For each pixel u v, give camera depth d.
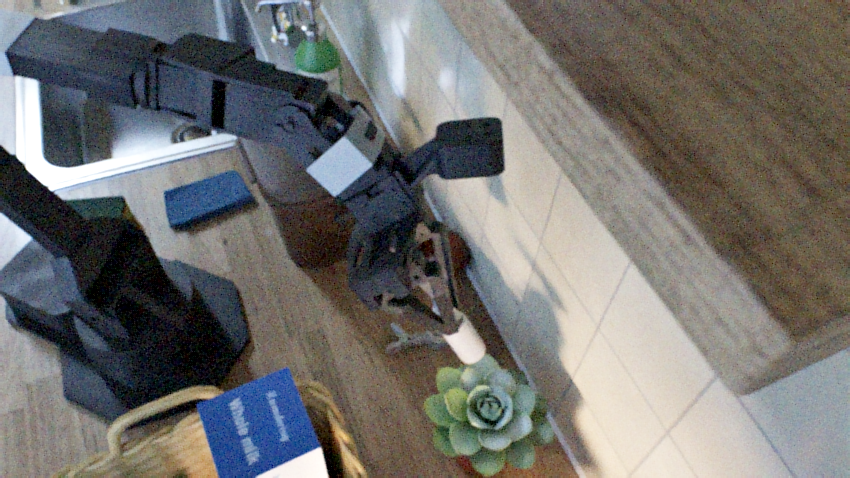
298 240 0.764
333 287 0.808
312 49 0.897
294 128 0.420
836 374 0.327
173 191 0.877
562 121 0.142
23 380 0.715
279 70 0.448
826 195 0.118
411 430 0.697
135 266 0.650
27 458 0.661
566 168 0.146
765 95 0.136
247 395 0.486
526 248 0.642
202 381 0.713
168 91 0.428
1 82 1.031
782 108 0.134
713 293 0.112
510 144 0.610
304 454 0.460
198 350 0.729
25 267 0.744
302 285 0.808
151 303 0.651
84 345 0.670
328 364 0.742
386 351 0.743
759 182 0.120
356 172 0.432
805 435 0.359
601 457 0.618
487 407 0.599
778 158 0.124
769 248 0.110
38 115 0.981
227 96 0.417
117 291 0.627
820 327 0.101
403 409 0.711
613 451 0.591
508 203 0.652
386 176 0.448
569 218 0.544
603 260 0.512
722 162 0.123
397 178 0.450
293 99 0.415
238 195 0.882
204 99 0.421
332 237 0.779
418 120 0.850
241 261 0.828
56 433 0.679
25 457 0.661
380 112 1.012
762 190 0.118
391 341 0.763
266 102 0.417
